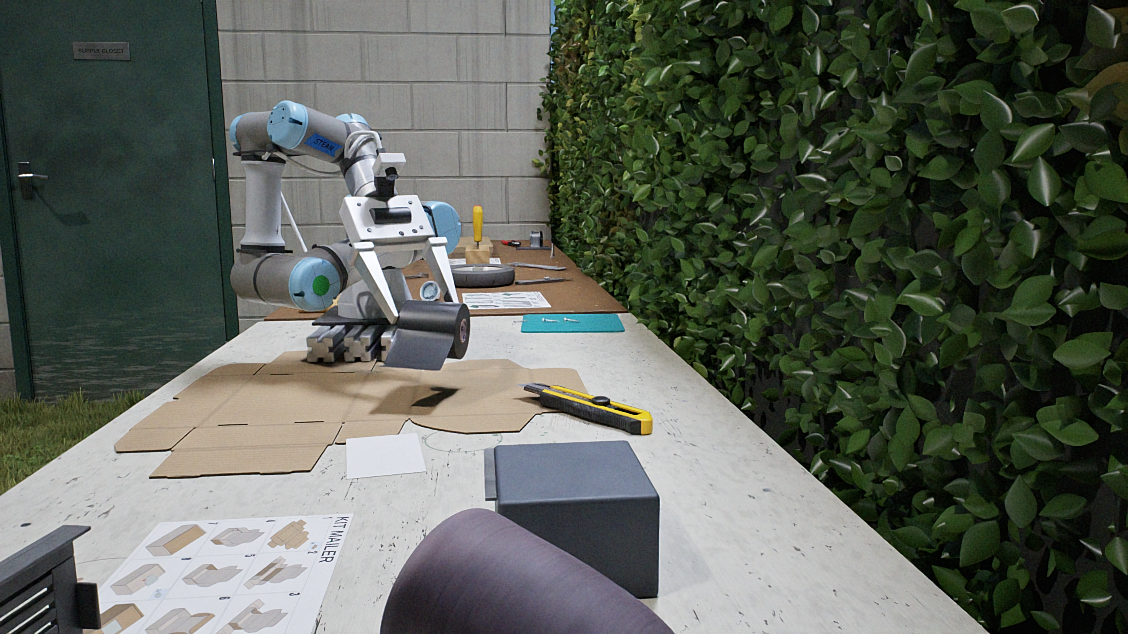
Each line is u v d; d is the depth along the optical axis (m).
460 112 3.565
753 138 1.048
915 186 0.730
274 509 0.712
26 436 3.125
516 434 0.915
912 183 0.743
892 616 0.536
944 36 0.638
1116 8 0.477
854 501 0.760
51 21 3.346
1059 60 0.534
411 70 3.515
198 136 3.479
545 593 0.386
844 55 0.856
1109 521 0.522
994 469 0.639
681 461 0.827
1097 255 0.438
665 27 1.505
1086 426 0.515
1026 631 0.605
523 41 3.546
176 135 3.469
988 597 0.609
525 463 0.609
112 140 3.445
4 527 0.678
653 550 0.553
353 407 1.014
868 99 0.777
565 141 3.162
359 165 1.155
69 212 3.472
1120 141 0.454
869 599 0.557
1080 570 0.549
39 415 3.400
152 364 3.612
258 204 1.187
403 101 3.531
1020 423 0.576
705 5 1.155
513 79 3.567
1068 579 0.560
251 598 0.561
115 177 3.470
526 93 3.582
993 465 0.640
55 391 3.585
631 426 0.908
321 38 3.455
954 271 0.658
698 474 0.791
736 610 0.544
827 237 0.878
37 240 3.477
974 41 0.610
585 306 1.801
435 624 0.389
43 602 0.435
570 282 2.203
